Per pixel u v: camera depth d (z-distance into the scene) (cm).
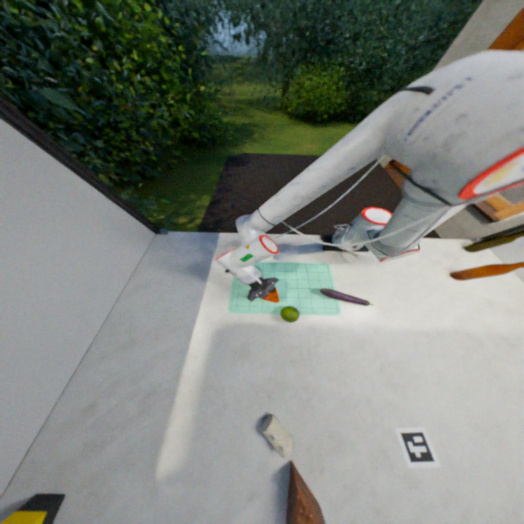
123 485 33.7
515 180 16.7
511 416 41.4
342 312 56.2
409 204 26.5
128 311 54.7
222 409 40.9
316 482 34.5
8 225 31.9
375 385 44.5
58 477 34.1
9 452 33.4
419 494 33.9
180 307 55.9
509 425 40.4
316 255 70.7
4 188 31.2
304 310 56.1
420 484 34.7
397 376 45.8
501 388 44.7
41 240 36.8
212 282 61.8
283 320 54.1
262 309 56.0
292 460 36.2
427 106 16.8
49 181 37.7
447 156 16.3
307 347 49.6
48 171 37.4
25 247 34.3
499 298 60.7
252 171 267.7
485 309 58.0
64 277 41.4
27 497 32.6
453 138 15.5
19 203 33.2
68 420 39.1
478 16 164.2
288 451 34.3
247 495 33.3
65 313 42.0
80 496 32.8
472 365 47.8
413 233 33.5
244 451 36.9
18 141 32.7
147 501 32.6
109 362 46.2
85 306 46.7
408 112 18.3
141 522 31.2
